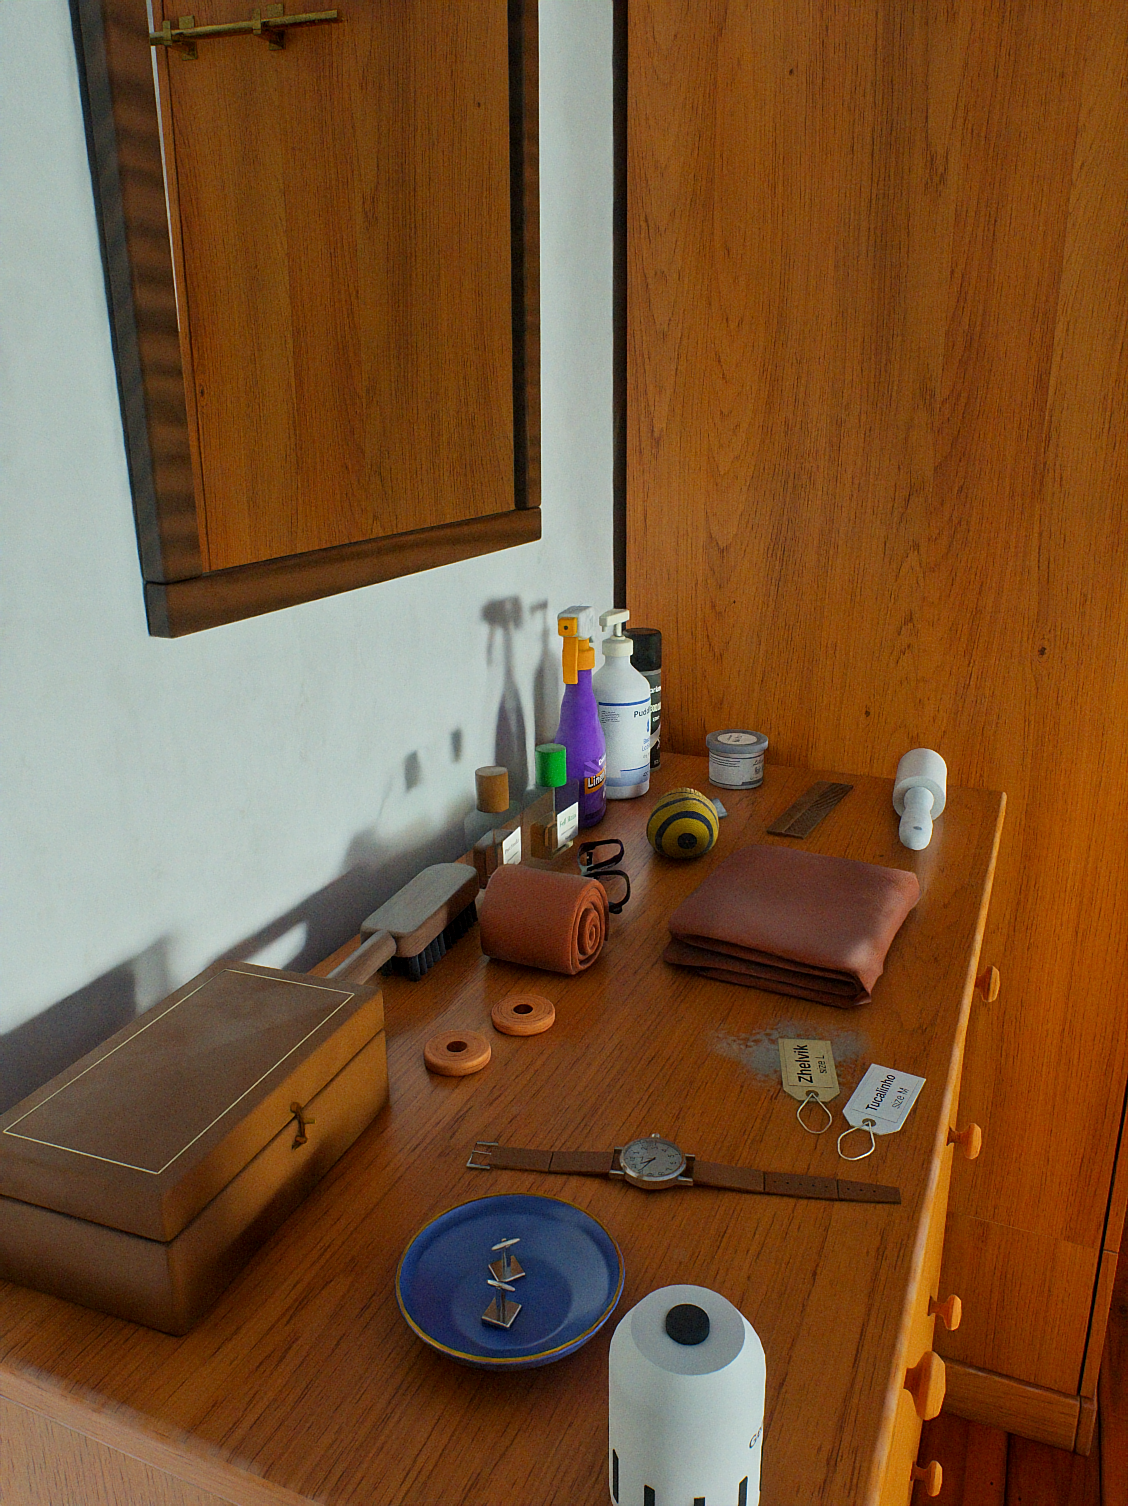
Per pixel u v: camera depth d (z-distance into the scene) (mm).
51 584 632
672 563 1388
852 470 1272
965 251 1166
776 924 855
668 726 1453
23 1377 509
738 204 1241
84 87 616
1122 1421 1557
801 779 1285
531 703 1245
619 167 1307
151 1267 517
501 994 827
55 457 626
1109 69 1074
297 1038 626
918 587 1280
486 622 1124
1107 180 1100
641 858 1069
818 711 1368
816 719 1371
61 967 669
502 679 1172
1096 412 1160
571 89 1169
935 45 1125
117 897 705
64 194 612
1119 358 1138
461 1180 630
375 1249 579
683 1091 709
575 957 837
